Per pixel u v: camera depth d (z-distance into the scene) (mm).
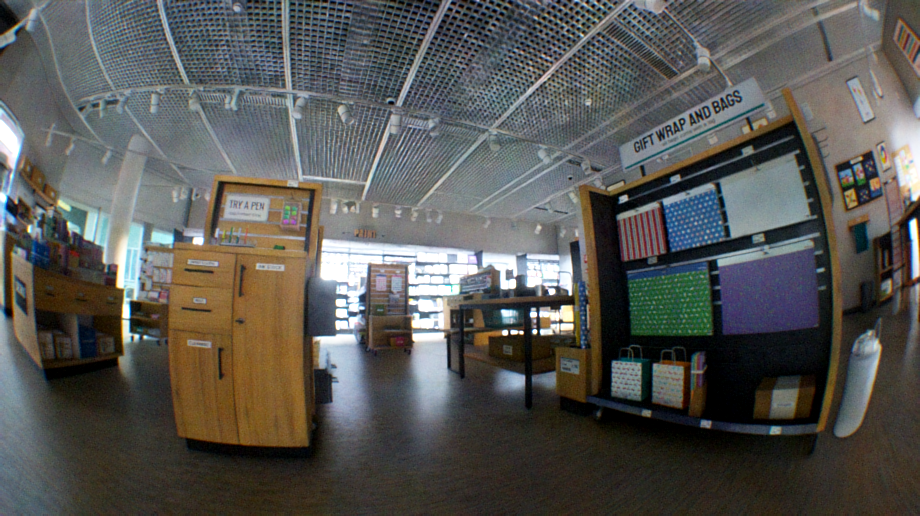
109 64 1699
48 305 516
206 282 971
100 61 1481
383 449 1223
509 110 4252
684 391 1040
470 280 6271
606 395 1417
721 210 1152
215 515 488
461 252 8847
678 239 1346
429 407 1877
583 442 1210
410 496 850
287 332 1078
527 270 9085
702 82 3143
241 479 751
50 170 1579
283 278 1113
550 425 1474
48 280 552
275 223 1486
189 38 2145
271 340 1045
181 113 3393
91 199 3127
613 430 1285
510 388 2307
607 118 4308
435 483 946
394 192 7497
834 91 1560
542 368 1959
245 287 1039
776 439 635
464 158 5793
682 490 645
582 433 1314
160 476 521
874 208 1120
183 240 5755
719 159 1163
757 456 611
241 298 1024
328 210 7572
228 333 975
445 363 3492
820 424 375
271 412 979
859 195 1482
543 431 1402
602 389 1502
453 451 1227
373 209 6019
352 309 6918
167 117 3370
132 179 3468
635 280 1584
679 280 1324
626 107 3998
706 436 953
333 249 7384
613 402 1280
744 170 1041
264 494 705
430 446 1280
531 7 2460
